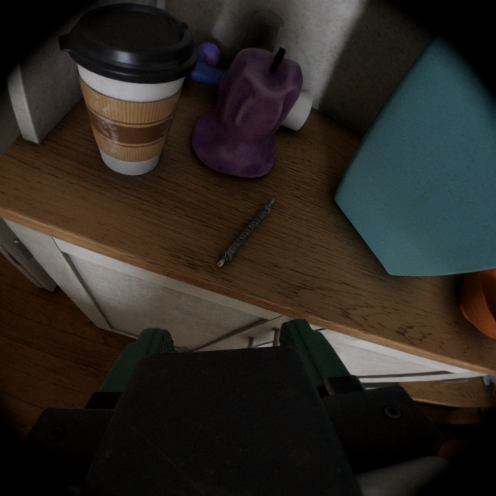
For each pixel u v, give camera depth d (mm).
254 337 427
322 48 331
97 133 198
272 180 307
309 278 268
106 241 210
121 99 161
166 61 148
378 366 480
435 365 375
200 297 302
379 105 381
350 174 281
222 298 289
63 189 213
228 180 283
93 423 55
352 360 471
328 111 411
